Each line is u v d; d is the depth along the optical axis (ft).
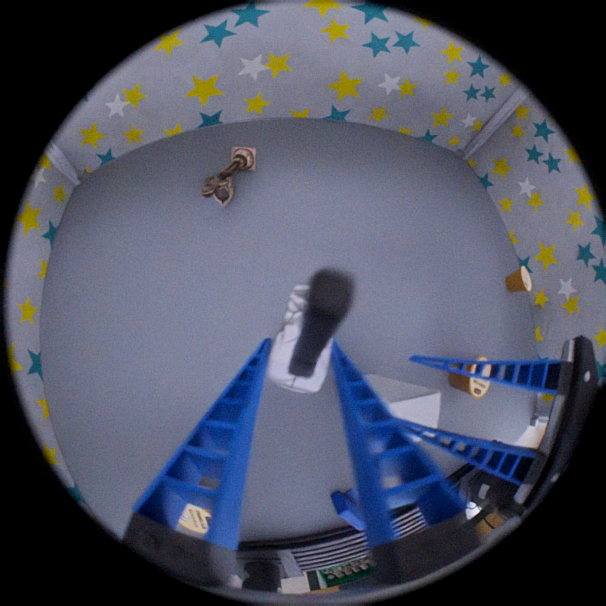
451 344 0.984
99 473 0.462
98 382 0.634
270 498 0.669
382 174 1.185
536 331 1.181
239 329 0.836
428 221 1.154
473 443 0.233
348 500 0.682
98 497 0.374
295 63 0.710
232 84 0.785
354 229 1.032
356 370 0.285
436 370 0.935
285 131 1.161
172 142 1.016
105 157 0.831
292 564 0.453
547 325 1.042
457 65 0.498
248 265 0.901
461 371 0.304
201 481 0.635
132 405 0.660
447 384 0.929
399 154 1.299
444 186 1.310
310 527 0.641
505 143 0.974
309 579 0.942
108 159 0.871
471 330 1.032
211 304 0.838
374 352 0.904
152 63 0.342
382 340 0.923
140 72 0.355
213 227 0.915
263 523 0.616
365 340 0.910
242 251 0.911
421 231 1.119
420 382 0.907
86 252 0.751
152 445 0.632
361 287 0.963
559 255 0.827
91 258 0.754
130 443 0.601
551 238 0.880
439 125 1.236
